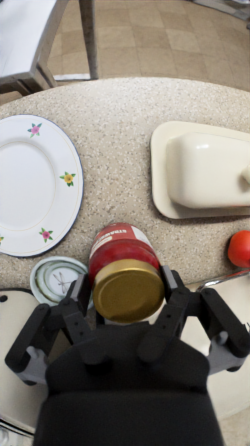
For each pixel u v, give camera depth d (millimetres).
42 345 96
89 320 278
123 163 205
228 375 160
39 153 182
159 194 210
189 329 200
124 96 177
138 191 218
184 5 571
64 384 61
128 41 744
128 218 228
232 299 223
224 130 186
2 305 195
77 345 77
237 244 225
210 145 150
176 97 181
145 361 66
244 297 222
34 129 166
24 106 164
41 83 165
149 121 191
